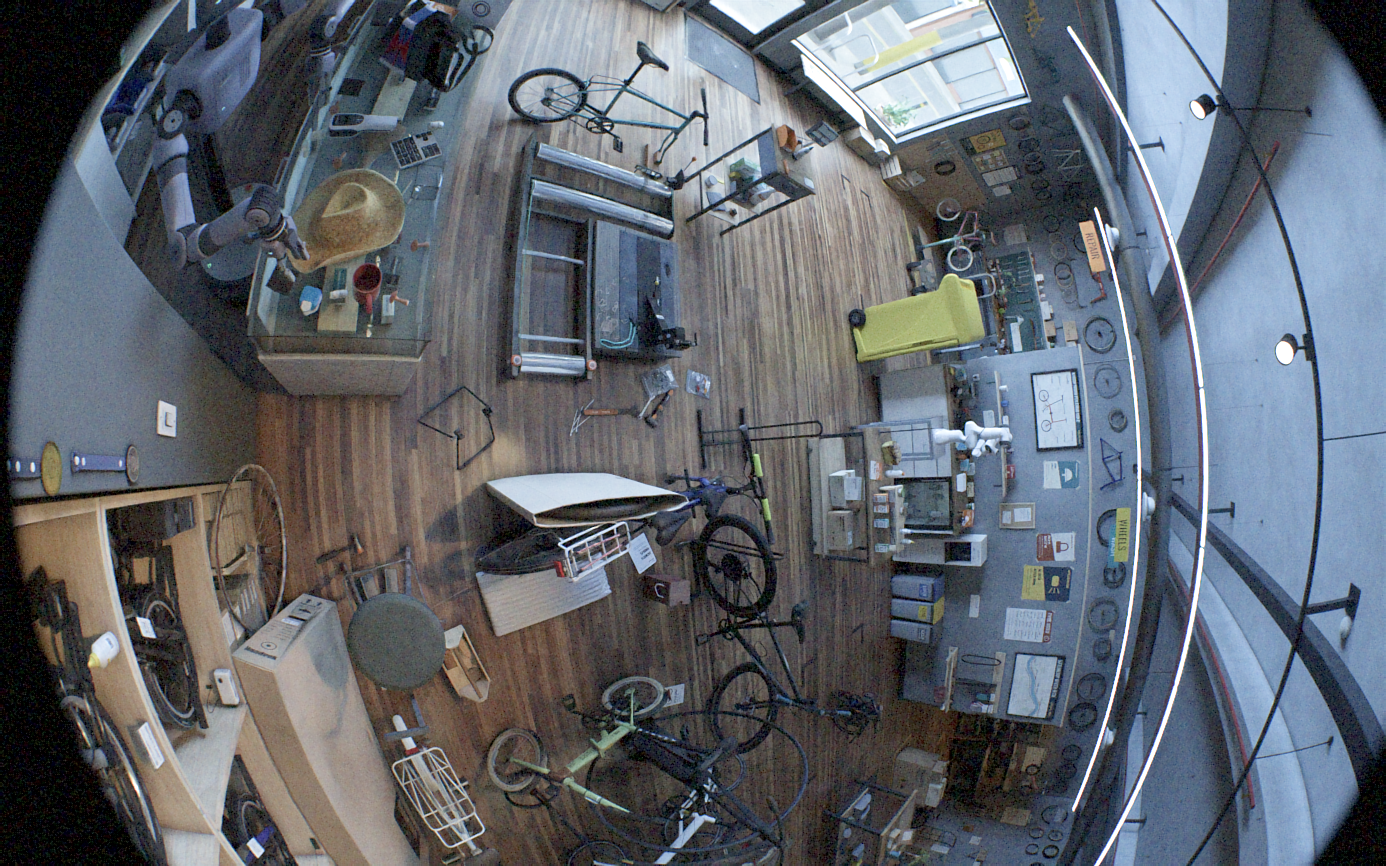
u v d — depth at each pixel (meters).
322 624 1.151
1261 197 0.992
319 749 0.772
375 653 0.992
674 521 1.888
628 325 2.468
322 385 1.258
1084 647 6.520
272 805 0.497
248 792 0.444
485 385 2.025
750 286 3.549
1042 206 6.954
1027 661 4.156
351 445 1.519
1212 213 1.784
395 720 1.330
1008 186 6.486
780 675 3.521
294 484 1.299
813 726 3.858
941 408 4.502
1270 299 1.267
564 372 2.224
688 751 1.984
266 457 1.201
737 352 3.381
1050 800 6.155
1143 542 5.866
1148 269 4.719
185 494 0.520
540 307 2.258
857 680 4.503
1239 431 2.120
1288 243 0.569
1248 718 0.883
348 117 0.713
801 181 2.605
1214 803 0.957
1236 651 1.486
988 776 7.527
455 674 1.735
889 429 3.836
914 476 4.758
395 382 1.425
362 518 1.532
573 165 2.236
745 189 2.669
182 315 0.819
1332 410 0.701
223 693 0.510
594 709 2.088
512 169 2.100
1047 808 5.884
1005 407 4.499
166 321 0.367
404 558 1.556
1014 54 3.316
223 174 0.618
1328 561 0.651
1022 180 6.194
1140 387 5.947
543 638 2.126
